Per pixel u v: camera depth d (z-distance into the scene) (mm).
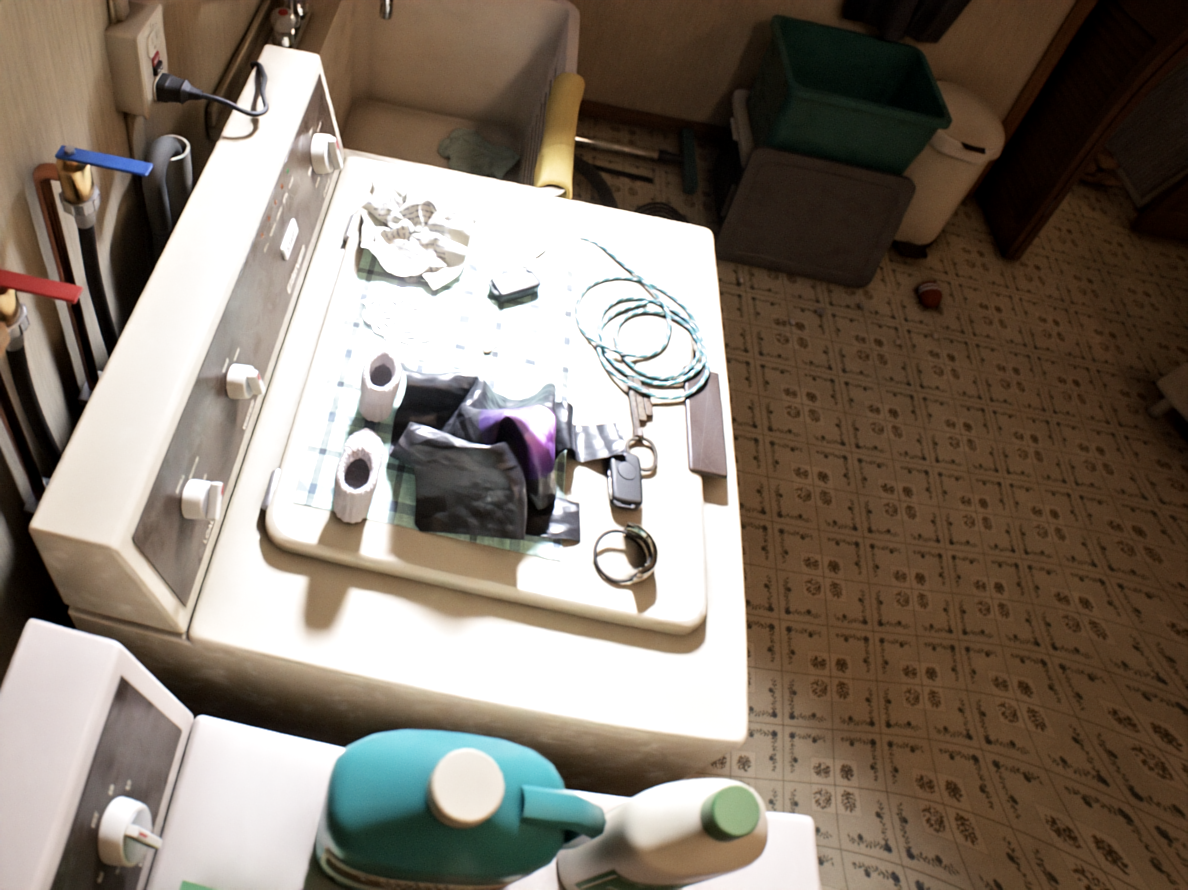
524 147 1884
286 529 870
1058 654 1788
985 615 1838
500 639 839
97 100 967
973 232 2730
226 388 889
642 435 977
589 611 851
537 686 813
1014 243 2597
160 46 1012
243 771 736
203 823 701
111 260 1107
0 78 755
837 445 2128
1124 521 2040
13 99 785
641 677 827
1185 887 1575
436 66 1899
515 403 983
